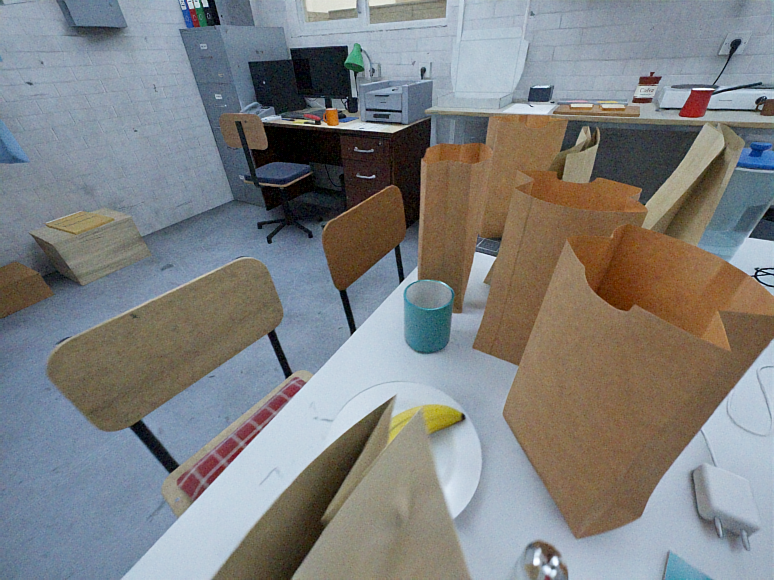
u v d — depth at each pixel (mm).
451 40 2223
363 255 981
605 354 241
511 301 455
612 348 234
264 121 2469
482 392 482
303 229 2564
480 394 480
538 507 361
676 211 573
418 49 2352
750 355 219
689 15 1664
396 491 151
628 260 318
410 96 2072
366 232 974
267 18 2815
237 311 727
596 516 328
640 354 217
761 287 227
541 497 369
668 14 1695
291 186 3198
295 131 3056
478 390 485
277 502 130
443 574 209
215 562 333
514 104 1960
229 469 407
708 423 432
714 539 334
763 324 205
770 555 323
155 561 336
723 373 230
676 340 196
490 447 416
